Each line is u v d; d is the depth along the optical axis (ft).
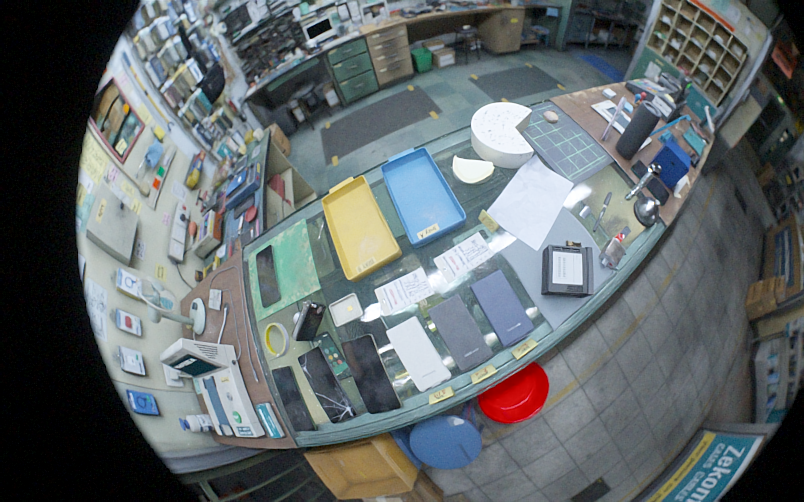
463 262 1.452
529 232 1.528
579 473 2.112
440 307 1.279
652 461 1.635
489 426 2.999
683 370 2.802
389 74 6.992
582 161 1.814
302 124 6.946
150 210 0.919
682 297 3.721
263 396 0.927
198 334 1.034
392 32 5.647
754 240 3.958
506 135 1.702
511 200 1.650
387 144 6.061
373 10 5.579
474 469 2.498
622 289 4.052
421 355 1.165
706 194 5.139
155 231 0.989
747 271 3.475
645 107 1.350
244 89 4.436
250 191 2.417
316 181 5.596
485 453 2.694
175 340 0.802
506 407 3.165
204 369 0.708
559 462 2.386
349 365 1.121
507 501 1.945
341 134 6.406
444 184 1.675
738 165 6.140
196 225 1.801
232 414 0.662
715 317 3.190
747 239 4.063
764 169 4.832
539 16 8.725
